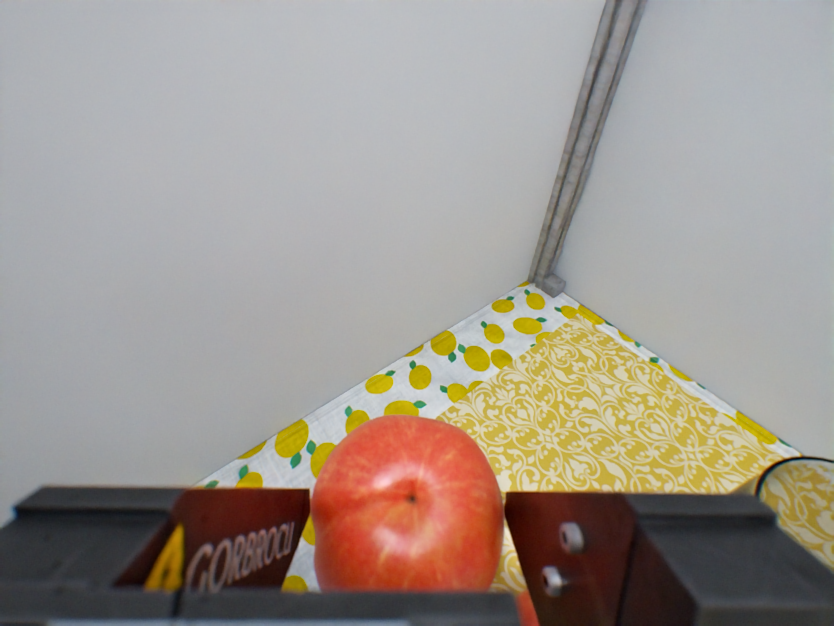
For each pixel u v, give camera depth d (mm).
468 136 246
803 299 254
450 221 287
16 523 58
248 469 291
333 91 175
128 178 146
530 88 255
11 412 171
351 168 206
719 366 322
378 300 290
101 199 145
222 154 162
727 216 267
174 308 190
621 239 341
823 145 214
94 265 157
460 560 123
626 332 384
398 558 119
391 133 208
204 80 143
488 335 385
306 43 157
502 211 323
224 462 290
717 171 260
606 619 71
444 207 273
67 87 122
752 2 211
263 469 291
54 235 143
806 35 201
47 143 127
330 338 281
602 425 315
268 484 283
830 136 210
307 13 151
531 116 273
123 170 144
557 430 312
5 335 152
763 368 294
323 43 161
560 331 386
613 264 360
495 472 288
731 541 59
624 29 250
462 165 259
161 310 186
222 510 77
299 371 281
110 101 130
